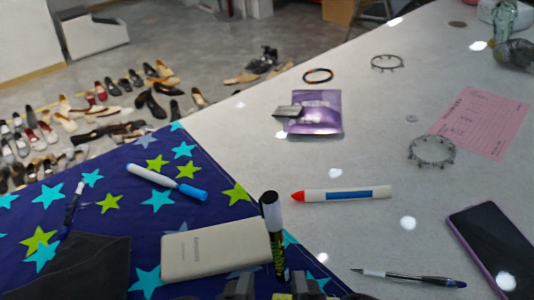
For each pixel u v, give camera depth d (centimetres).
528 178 47.0
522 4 91.6
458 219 42.3
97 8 490.9
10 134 221.5
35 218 49.2
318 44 312.0
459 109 64.5
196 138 65.7
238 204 50.5
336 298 35.3
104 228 47.5
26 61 298.1
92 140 215.3
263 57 290.6
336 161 56.7
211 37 350.7
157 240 45.4
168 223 48.1
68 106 249.4
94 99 253.8
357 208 47.7
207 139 65.2
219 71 285.5
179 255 41.3
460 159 53.1
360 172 53.9
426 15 107.8
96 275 39.2
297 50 305.6
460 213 43.0
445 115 63.6
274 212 33.4
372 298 13.8
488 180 48.3
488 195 45.8
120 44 355.2
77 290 37.6
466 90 69.7
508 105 63.3
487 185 47.5
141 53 332.7
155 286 39.1
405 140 59.1
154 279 40.0
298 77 82.4
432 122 62.4
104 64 318.4
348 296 14.3
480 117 61.5
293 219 47.3
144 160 60.9
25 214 49.9
